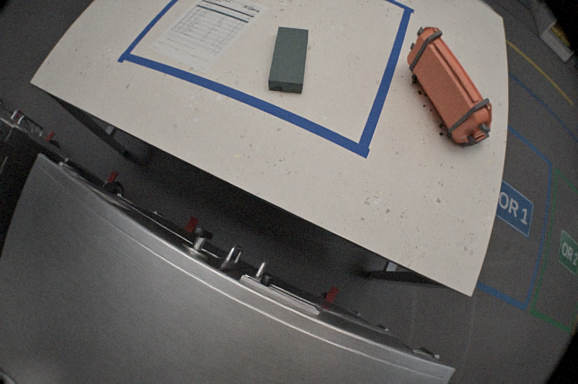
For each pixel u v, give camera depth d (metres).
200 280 0.378
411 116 0.657
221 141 0.644
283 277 1.343
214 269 0.387
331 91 0.670
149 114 0.662
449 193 0.615
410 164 0.630
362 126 0.650
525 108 1.563
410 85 0.678
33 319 0.354
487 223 0.598
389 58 0.696
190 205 1.419
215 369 0.350
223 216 1.406
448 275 0.574
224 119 0.655
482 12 0.773
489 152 0.639
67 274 0.376
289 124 0.651
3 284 0.365
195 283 0.377
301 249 1.371
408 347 0.457
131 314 0.365
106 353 0.349
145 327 0.361
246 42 0.706
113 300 0.369
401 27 0.725
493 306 1.274
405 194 0.615
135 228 0.397
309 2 0.743
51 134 1.358
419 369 0.347
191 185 1.440
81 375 0.337
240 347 0.357
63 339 0.350
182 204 1.420
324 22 0.723
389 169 0.628
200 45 0.706
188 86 0.677
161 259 0.383
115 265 0.381
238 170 0.629
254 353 0.355
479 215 0.602
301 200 0.614
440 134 0.645
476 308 1.279
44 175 0.413
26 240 0.386
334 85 0.674
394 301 1.308
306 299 0.663
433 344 1.247
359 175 0.625
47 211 0.398
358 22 0.725
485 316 1.264
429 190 0.617
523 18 1.845
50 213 0.397
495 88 0.687
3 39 1.858
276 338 0.360
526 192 1.420
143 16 0.745
